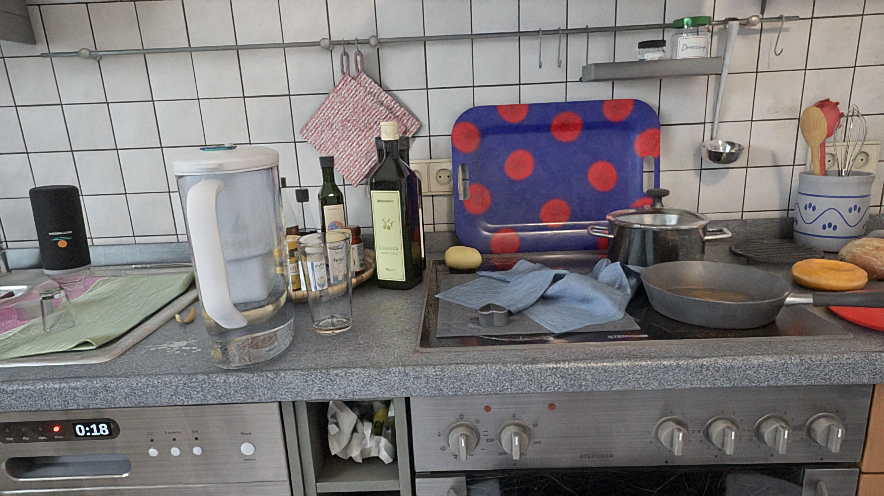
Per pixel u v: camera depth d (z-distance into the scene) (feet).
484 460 2.275
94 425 2.249
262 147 2.269
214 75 3.706
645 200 3.745
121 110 3.779
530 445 2.253
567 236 3.786
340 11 3.590
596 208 3.809
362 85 3.646
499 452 2.264
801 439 2.224
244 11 3.599
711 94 3.686
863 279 2.678
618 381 2.106
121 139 3.828
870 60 3.620
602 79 3.277
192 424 2.245
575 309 2.586
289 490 2.334
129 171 3.885
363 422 2.447
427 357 2.205
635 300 2.712
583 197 3.802
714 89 3.677
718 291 2.744
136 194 3.926
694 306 2.305
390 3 3.572
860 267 2.917
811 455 2.242
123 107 3.773
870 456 2.242
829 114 3.679
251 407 2.220
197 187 1.842
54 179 3.909
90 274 3.750
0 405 2.175
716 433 2.168
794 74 3.647
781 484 2.284
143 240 4.015
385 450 2.402
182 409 2.227
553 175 3.789
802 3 3.536
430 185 3.841
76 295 3.221
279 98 3.739
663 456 2.256
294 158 3.841
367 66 3.674
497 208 3.824
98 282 3.414
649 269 2.757
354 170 3.755
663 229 2.899
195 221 1.800
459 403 2.208
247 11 3.599
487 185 3.807
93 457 2.426
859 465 2.276
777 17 3.450
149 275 3.606
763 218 3.889
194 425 2.246
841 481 2.271
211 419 2.237
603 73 3.265
